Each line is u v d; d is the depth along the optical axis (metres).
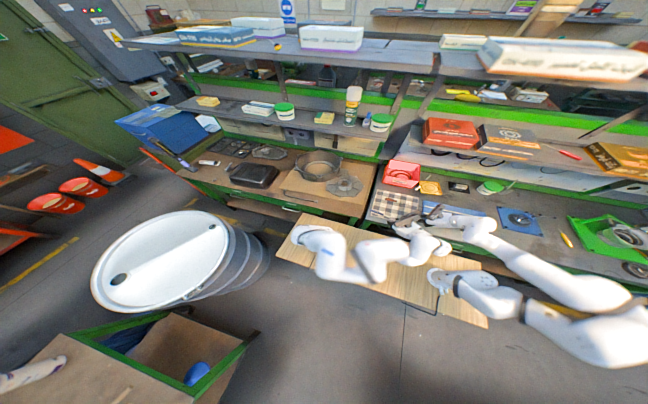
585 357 0.379
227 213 1.956
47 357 0.671
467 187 1.121
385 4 1.924
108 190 2.162
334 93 0.907
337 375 1.142
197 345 1.086
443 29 1.979
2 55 1.444
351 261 0.961
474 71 0.540
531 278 0.478
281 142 1.397
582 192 1.059
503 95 2.167
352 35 0.601
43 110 1.706
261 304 1.396
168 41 0.768
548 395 1.091
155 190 2.171
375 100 0.882
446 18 1.898
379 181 1.193
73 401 0.600
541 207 1.058
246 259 1.129
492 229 0.641
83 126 1.971
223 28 0.729
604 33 1.710
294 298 1.424
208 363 1.034
